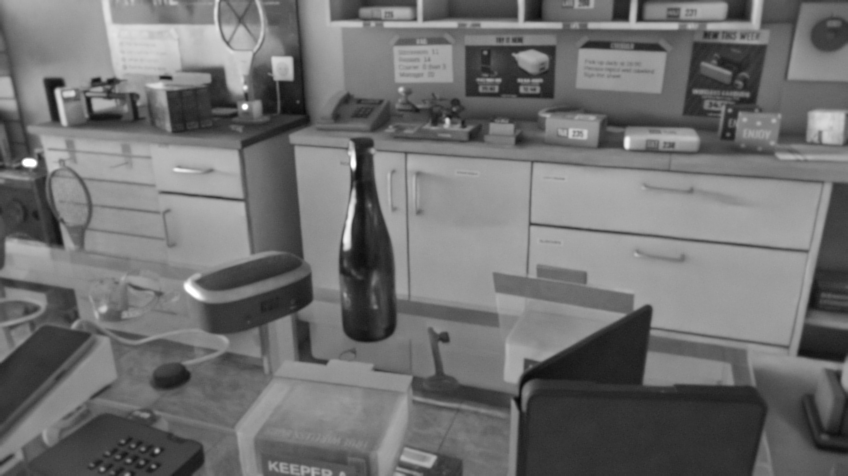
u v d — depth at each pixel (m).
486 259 2.024
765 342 1.828
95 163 2.386
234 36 2.310
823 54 1.879
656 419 0.367
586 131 1.851
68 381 0.648
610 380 0.446
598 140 1.847
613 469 0.383
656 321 1.912
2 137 2.987
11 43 2.873
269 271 0.814
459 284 2.085
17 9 2.801
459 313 0.855
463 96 2.276
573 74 2.132
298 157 2.123
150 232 2.410
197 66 2.581
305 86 2.476
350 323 0.764
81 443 0.581
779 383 0.736
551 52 2.131
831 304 1.804
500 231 1.978
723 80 1.994
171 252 2.382
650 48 2.030
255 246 2.277
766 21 1.916
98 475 0.542
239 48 2.313
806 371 0.758
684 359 0.752
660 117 2.089
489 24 1.904
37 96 2.926
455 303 2.113
